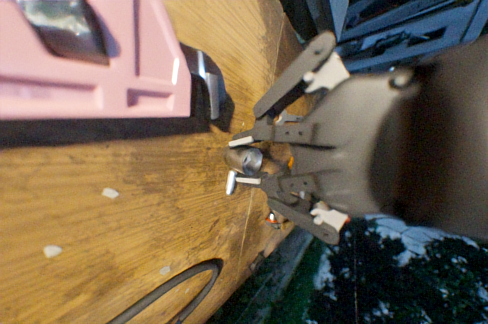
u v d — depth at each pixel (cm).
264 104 8.2
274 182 9.4
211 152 12.6
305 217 8.3
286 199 11.2
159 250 11.5
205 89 8.9
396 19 119.5
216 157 13.2
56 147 5.7
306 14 135.3
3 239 5.3
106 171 7.3
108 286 9.2
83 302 8.3
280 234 43.4
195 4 7.8
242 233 22.6
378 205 5.4
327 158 6.5
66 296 7.5
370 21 126.8
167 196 10.6
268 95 7.8
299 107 23.7
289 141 7.2
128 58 5.3
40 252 6.2
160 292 12.0
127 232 9.1
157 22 5.5
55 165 5.8
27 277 6.1
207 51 9.3
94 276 8.3
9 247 5.5
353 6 143.2
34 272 6.3
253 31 11.6
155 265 11.7
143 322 12.6
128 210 8.8
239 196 18.3
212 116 9.5
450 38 94.7
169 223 11.5
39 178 5.6
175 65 6.6
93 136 6.5
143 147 8.3
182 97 7.5
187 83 7.4
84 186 6.8
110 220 8.1
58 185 6.1
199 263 16.4
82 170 6.6
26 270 6.0
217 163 13.5
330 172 5.8
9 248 5.5
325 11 25.5
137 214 9.3
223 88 9.5
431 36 105.0
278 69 15.9
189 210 12.7
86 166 6.6
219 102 9.8
